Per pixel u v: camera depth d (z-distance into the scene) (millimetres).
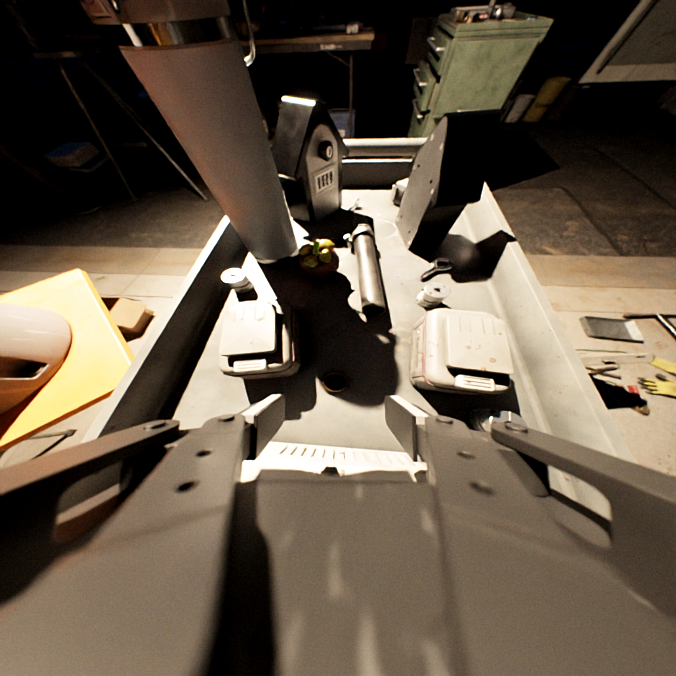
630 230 1481
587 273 1293
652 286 1219
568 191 1764
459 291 262
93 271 1454
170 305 211
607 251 1381
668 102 1747
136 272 1433
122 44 109
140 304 1107
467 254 296
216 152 152
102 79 1336
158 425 53
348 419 190
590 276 1281
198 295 238
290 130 236
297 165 248
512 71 988
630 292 1197
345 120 1704
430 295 224
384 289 268
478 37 910
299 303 261
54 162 1717
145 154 2490
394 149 384
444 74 1020
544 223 1555
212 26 106
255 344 164
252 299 267
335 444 180
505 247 246
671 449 799
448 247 305
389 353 222
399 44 2184
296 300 263
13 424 201
